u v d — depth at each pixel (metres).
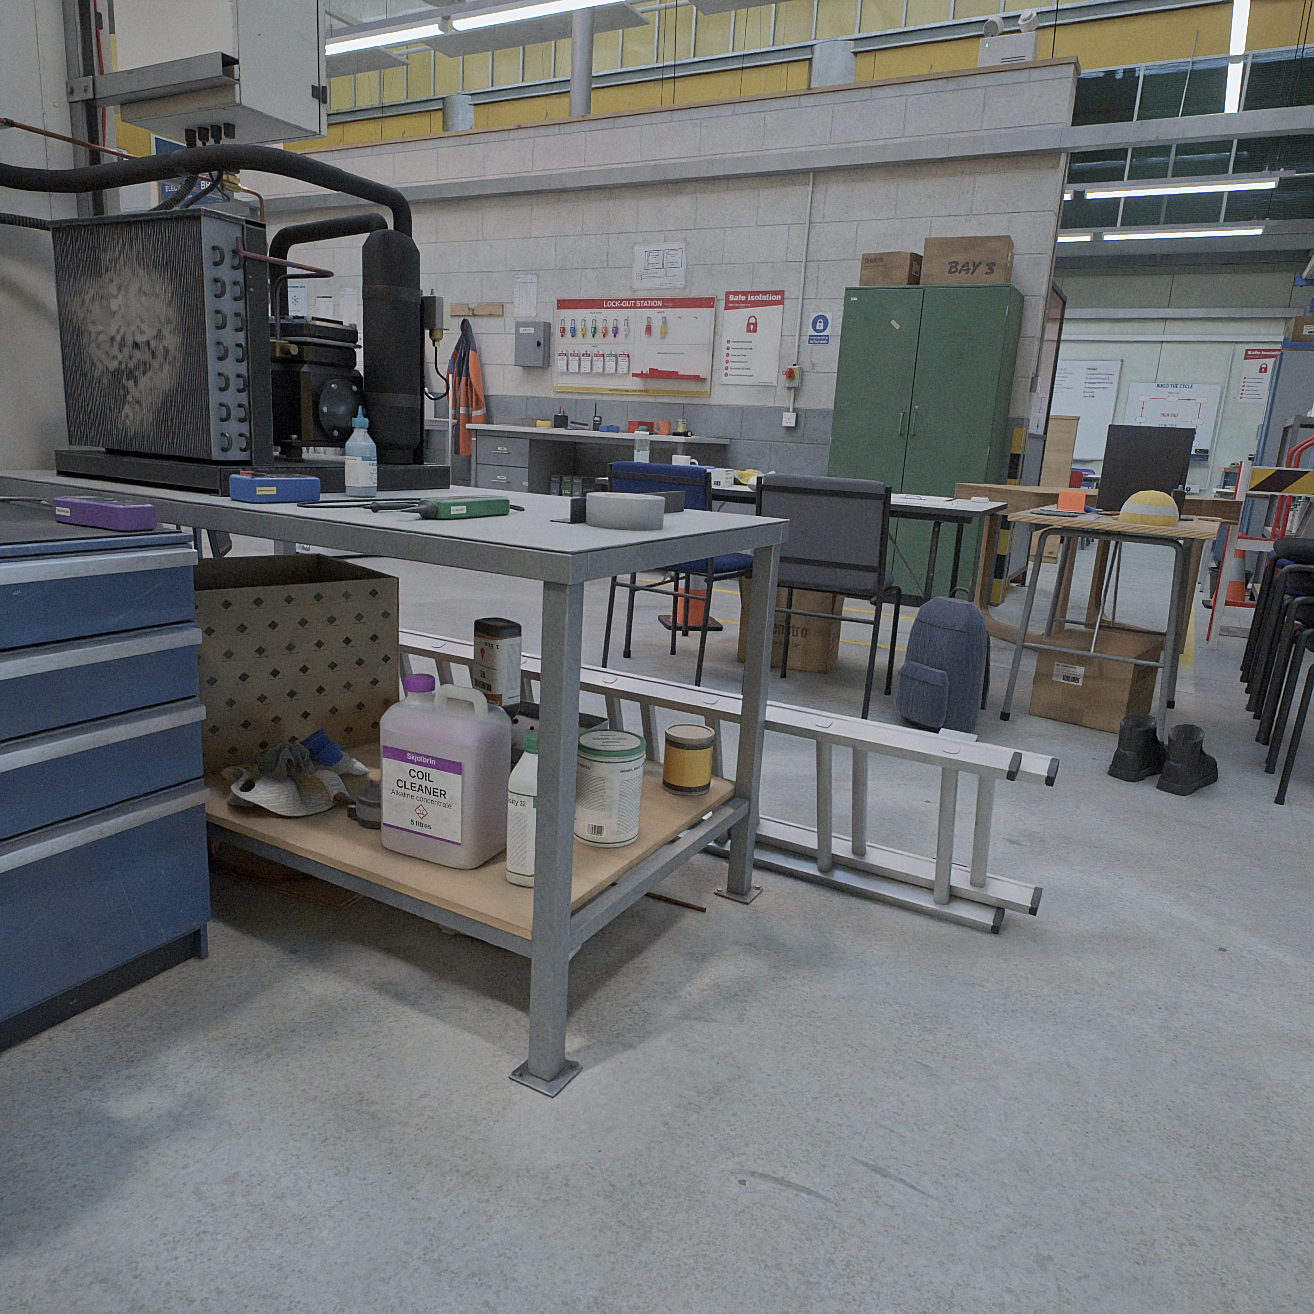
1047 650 3.402
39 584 1.288
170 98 1.852
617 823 1.614
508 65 14.886
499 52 14.925
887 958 1.774
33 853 1.307
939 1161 1.277
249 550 6.323
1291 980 1.780
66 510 1.452
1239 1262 1.144
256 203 8.134
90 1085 1.326
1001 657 4.408
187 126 1.941
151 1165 1.193
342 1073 1.379
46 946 1.376
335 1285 1.044
